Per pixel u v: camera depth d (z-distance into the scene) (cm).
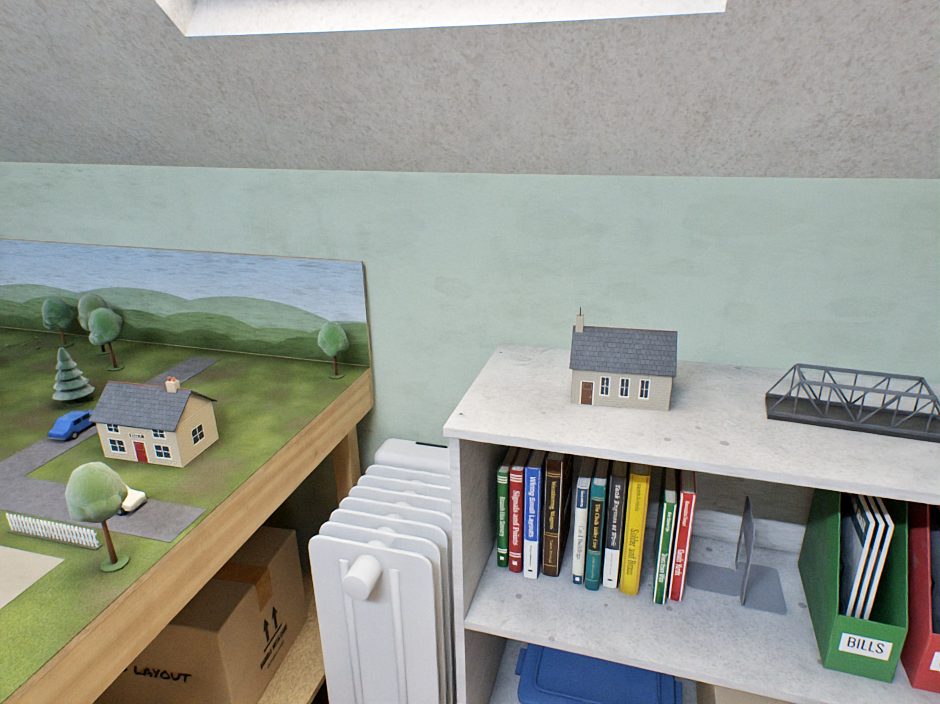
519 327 129.5
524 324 129.0
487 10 85.8
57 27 101.2
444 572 118.3
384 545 114.1
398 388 143.5
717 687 115.7
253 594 126.1
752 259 112.2
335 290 135.8
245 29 95.3
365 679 123.5
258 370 139.6
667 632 110.3
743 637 109.2
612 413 101.5
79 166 145.5
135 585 79.7
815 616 110.3
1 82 119.1
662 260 116.6
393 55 93.7
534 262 123.6
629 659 105.8
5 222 158.0
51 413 122.2
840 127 92.8
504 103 99.7
